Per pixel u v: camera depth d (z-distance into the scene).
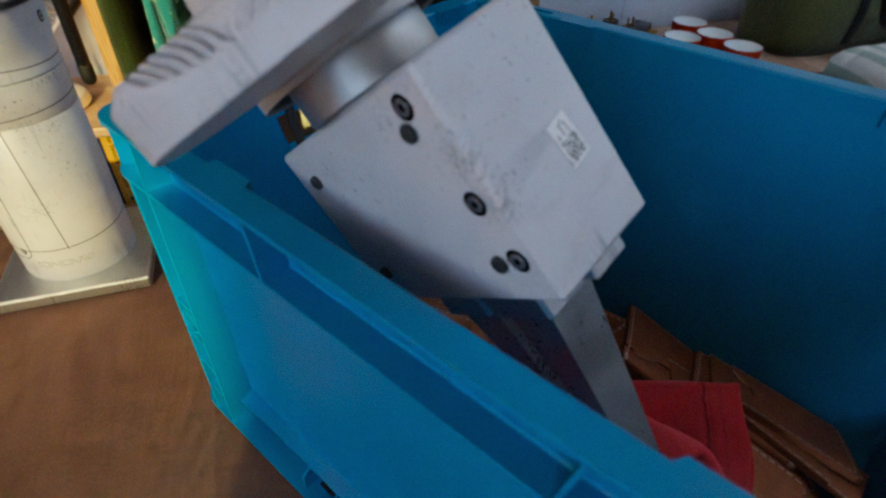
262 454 0.363
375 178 0.186
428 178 0.164
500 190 0.147
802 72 0.316
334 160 0.199
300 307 0.203
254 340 0.314
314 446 0.341
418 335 0.155
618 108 0.388
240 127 0.313
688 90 0.352
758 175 0.345
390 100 0.150
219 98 0.125
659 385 0.347
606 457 0.127
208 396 0.406
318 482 0.346
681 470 0.125
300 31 0.118
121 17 0.880
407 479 0.257
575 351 0.203
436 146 0.150
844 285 0.341
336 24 0.125
